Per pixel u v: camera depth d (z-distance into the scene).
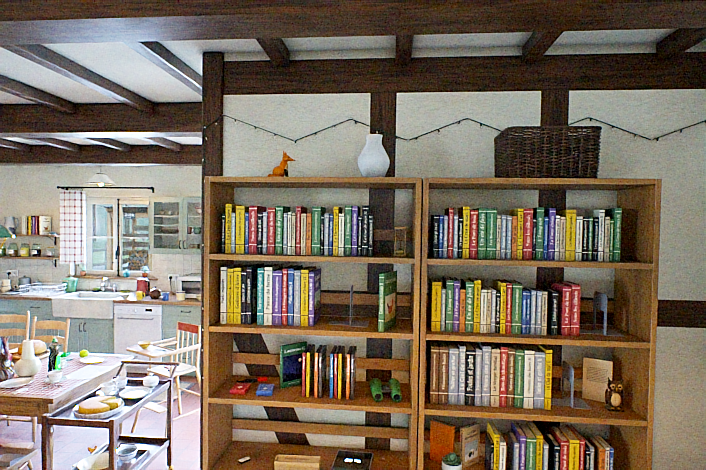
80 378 3.200
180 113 3.095
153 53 2.027
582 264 1.755
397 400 1.896
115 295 5.979
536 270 2.076
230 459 2.039
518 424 1.965
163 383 3.304
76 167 6.169
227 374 2.134
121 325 5.533
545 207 2.064
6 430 4.033
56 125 3.182
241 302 1.954
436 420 2.066
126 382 3.245
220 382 2.048
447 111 2.095
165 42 2.075
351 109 2.136
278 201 2.181
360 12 1.321
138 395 3.047
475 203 2.094
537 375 1.842
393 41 2.025
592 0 1.244
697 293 2.013
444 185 1.902
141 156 4.823
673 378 2.032
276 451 2.117
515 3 1.265
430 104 2.101
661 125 2.009
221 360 2.055
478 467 2.003
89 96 2.993
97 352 5.588
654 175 2.017
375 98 2.123
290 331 1.871
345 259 1.842
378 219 2.137
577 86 2.037
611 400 1.841
